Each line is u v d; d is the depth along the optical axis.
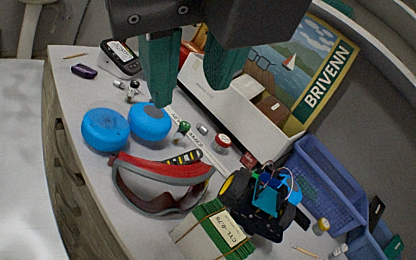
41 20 1.553
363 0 0.410
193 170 0.304
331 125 0.598
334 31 0.441
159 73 0.115
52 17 1.627
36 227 0.170
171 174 0.274
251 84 0.598
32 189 0.203
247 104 0.478
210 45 0.146
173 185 0.268
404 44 0.370
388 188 0.448
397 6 0.265
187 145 0.464
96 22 1.658
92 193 0.278
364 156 0.519
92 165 0.303
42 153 0.253
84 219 0.424
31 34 1.394
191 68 0.576
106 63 0.528
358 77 0.518
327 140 0.609
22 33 1.314
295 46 0.524
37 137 0.266
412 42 0.324
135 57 0.603
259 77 0.609
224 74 0.144
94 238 0.401
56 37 1.823
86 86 0.447
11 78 0.312
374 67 0.473
